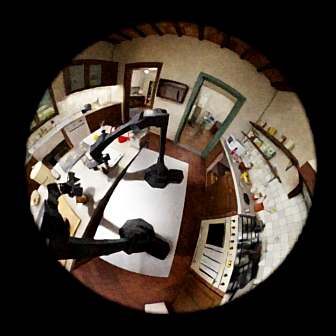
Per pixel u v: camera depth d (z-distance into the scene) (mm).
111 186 440
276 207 367
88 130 1232
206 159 2260
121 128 219
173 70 931
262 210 527
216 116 4187
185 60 691
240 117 1202
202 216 1315
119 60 651
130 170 536
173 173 564
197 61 651
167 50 535
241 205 630
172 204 479
